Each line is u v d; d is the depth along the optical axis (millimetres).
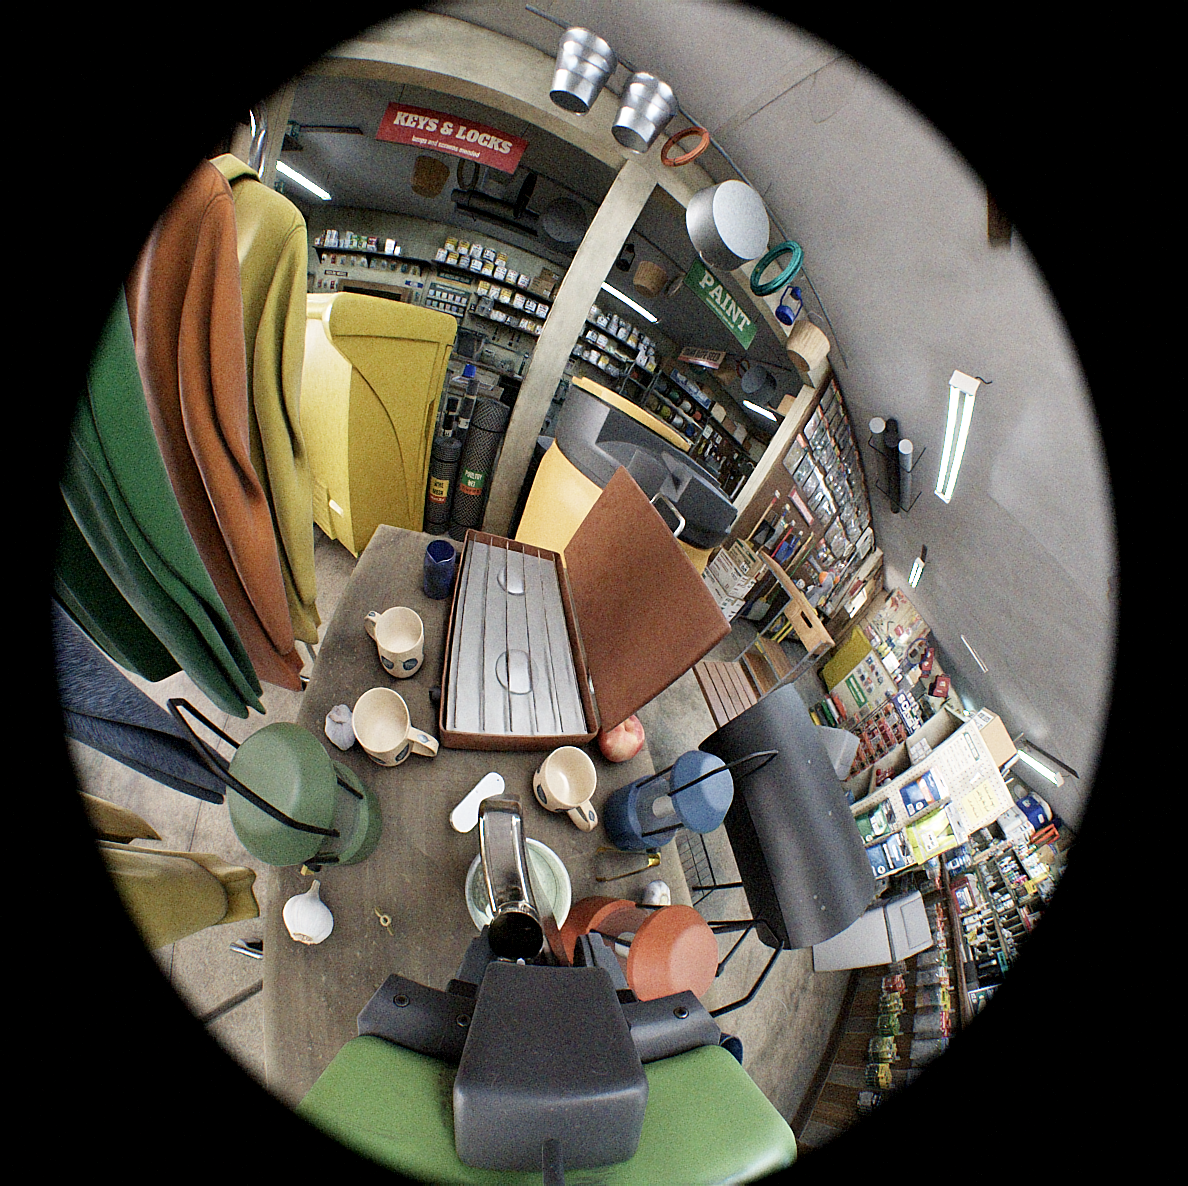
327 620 954
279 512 235
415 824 258
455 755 358
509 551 681
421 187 573
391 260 1765
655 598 418
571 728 445
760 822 478
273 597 233
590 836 364
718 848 1131
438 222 1637
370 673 356
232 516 129
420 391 958
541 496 1038
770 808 474
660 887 283
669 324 3126
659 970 114
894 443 1052
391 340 638
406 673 372
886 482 1522
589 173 757
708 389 4160
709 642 320
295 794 89
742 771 576
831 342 1071
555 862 261
